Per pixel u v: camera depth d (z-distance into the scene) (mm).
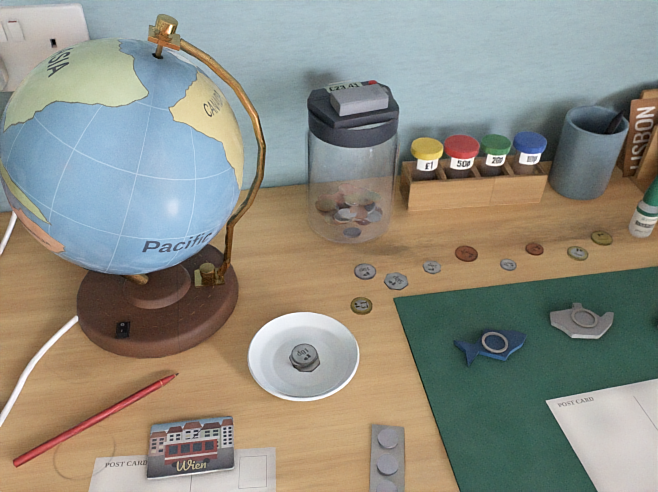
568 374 597
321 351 609
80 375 593
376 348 621
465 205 787
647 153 800
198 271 663
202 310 626
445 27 721
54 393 578
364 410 568
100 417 553
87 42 503
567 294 676
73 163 454
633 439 547
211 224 524
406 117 790
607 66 794
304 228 757
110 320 615
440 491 513
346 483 517
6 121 483
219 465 521
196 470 518
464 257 719
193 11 661
